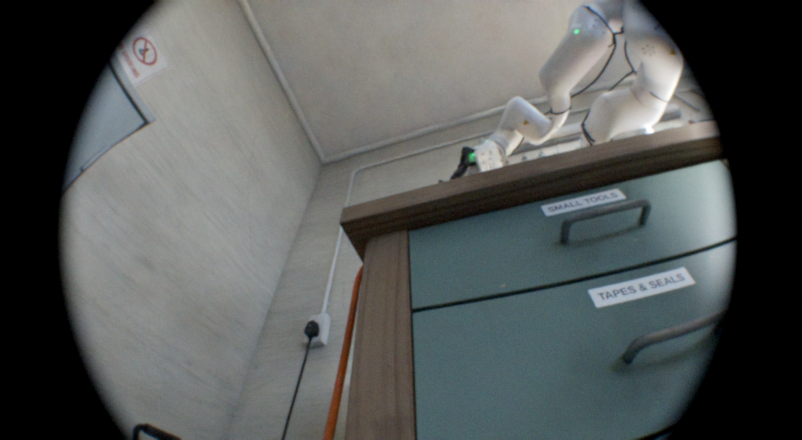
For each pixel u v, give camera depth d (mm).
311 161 2090
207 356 933
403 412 268
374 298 378
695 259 273
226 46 1360
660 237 308
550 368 255
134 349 700
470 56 1779
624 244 318
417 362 300
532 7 1569
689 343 222
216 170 1169
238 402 1002
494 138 772
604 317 270
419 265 395
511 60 1786
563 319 283
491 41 1714
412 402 273
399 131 2128
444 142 1929
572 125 1498
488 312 315
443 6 1589
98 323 619
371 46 1745
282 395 977
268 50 1709
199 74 1150
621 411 210
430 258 398
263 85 1653
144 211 824
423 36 1705
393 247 436
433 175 1681
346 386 937
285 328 1194
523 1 1550
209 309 992
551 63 580
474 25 1655
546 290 312
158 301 810
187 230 973
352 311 488
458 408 256
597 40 484
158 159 903
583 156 391
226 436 907
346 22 1649
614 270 302
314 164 2128
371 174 1919
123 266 726
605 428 206
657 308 256
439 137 2003
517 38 1694
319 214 1758
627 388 220
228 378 993
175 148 981
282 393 982
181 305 886
